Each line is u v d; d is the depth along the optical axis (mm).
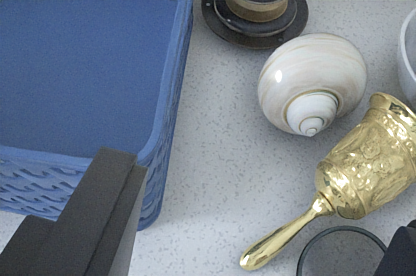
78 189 58
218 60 382
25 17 392
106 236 54
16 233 60
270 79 320
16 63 370
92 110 352
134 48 378
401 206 330
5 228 315
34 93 358
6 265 54
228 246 315
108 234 54
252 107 364
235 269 308
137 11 396
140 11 396
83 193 58
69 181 239
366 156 291
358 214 296
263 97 328
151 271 306
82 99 356
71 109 352
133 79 365
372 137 295
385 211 328
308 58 310
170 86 241
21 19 391
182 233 319
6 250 57
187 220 323
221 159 344
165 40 382
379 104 308
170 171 339
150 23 390
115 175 63
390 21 408
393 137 291
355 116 363
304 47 313
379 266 76
